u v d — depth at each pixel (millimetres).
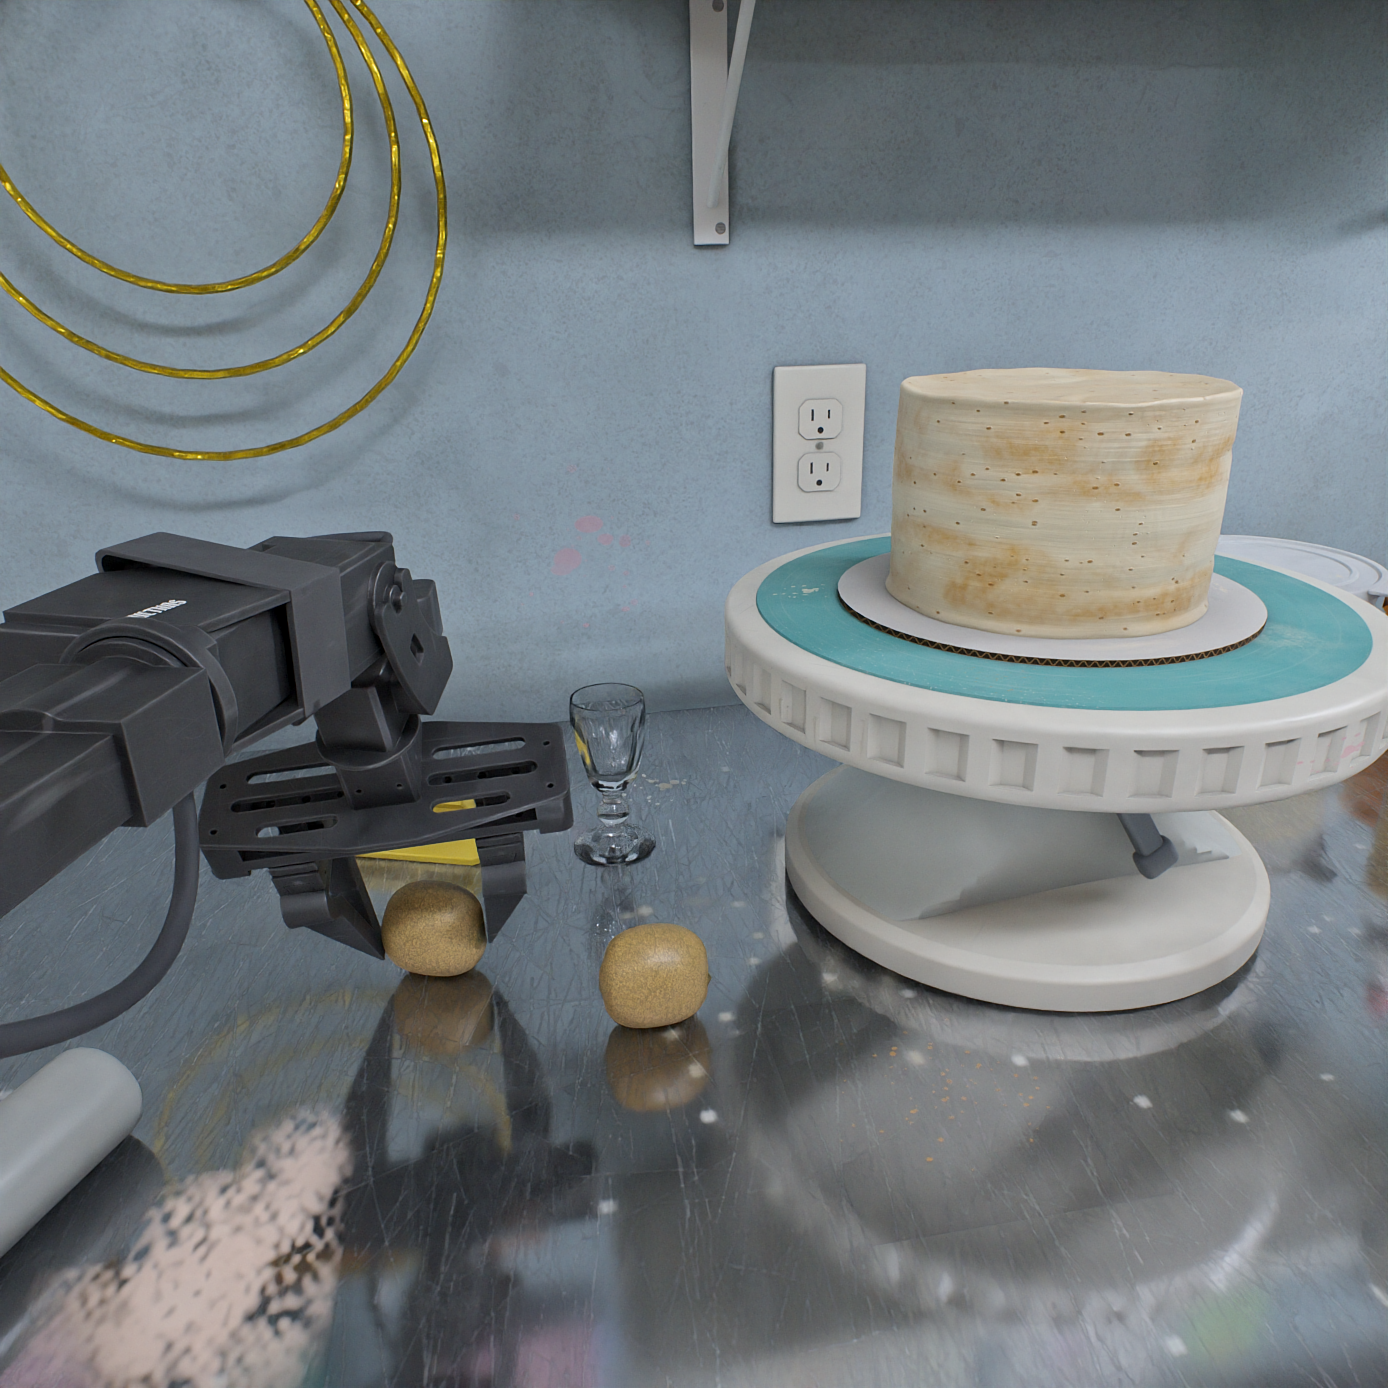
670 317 727
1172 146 750
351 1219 378
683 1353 328
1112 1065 442
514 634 790
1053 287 772
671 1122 418
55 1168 370
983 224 745
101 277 653
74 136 623
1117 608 448
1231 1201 377
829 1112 421
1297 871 579
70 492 694
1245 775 387
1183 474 433
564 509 762
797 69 685
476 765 439
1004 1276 351
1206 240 781
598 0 649
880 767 421
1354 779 679
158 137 632
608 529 774
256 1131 418
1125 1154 398
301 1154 406
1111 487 428
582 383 732
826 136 704
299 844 410
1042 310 776
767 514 793
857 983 496
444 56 645
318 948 531
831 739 439
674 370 741
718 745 748
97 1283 356
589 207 692
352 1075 446
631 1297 347
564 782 432
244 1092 438
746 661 481
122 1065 406
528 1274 356
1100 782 387
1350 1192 380
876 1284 349
